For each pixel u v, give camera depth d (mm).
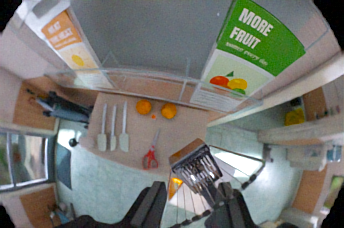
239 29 57
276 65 69
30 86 536
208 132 1287
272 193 1047
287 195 966
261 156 1214
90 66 154
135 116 501
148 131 489
